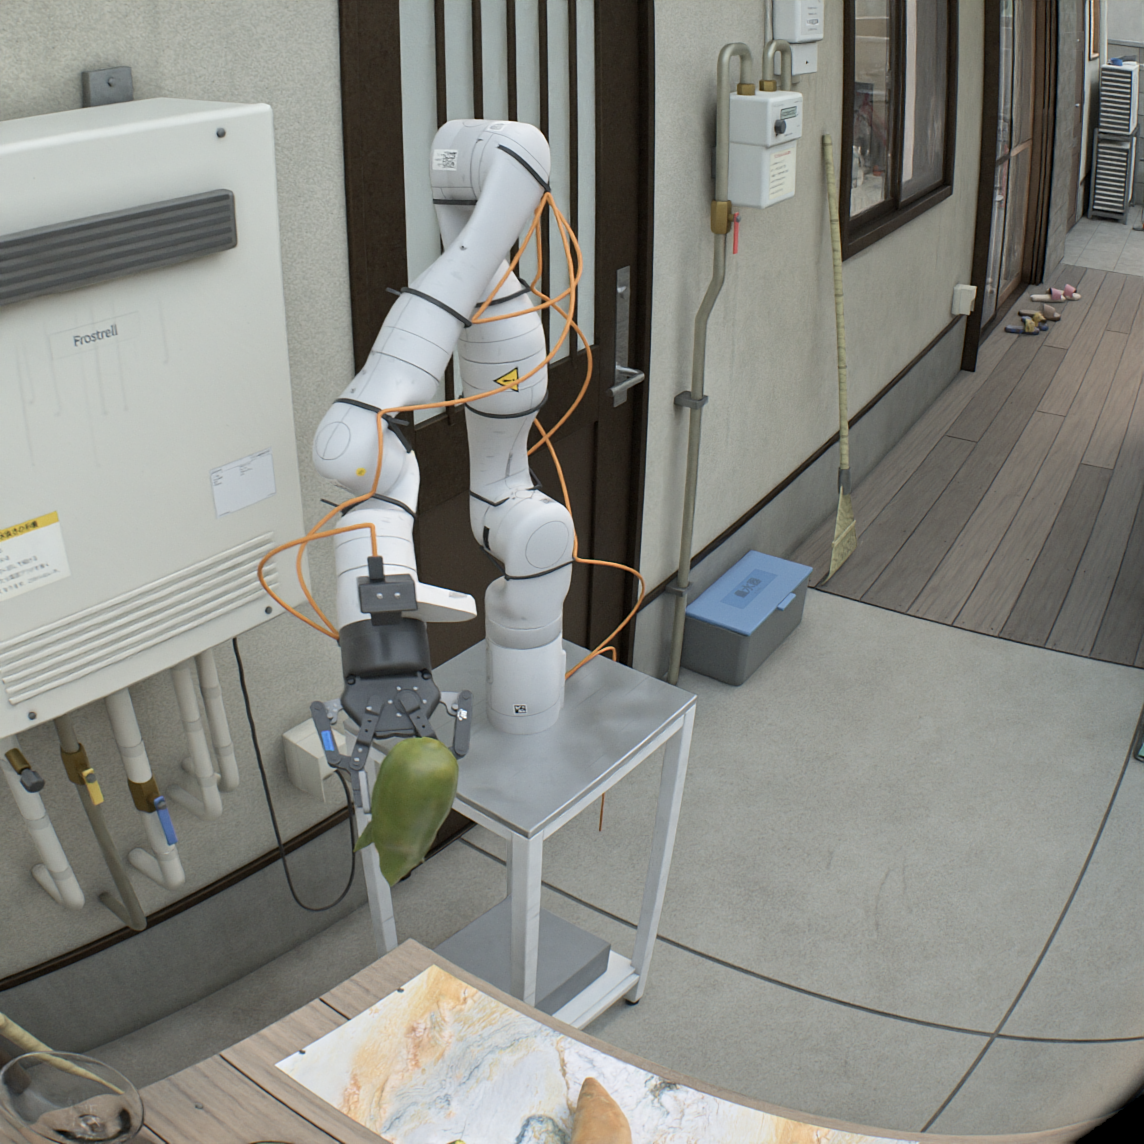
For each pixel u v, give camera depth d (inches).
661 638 96.80
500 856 74.06
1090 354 176.50
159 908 53.03
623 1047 51.57
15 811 45.11
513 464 46.29
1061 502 123.42
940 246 152.07
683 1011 54.62
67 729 42.13
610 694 49.79
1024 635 95.63
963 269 166.43
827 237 113.27
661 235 85.14
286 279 56.46
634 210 82.12
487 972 51.73
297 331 57.51
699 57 86.33
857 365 127.90
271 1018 54.63
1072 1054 35.84
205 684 48.65
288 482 45.65
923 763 79.15
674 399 90.68
